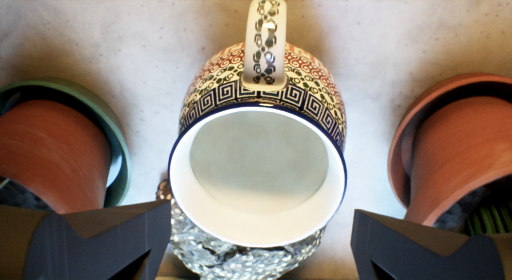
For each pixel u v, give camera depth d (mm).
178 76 342
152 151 374
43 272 71
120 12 321
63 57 340
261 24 242
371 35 318
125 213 113
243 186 326
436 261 88
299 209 287
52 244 73
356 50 324
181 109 287
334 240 405
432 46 318
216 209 288
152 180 387
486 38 312
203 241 366
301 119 242
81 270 84
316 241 377
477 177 235
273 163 342
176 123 360
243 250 358
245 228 288
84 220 101
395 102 340
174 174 264
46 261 72
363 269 128
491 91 325
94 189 310
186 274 437
